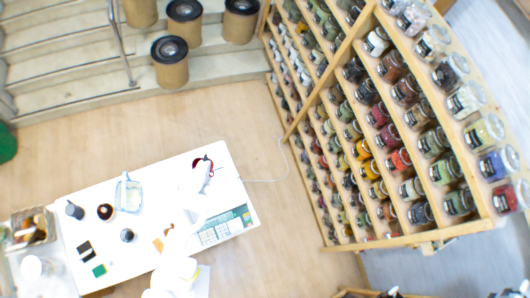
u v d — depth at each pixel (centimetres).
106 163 225.8
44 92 218.4
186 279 92.2
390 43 145.6
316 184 234.1
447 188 113.5
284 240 234.0
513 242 94.9
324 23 170.9
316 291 221.2
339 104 181.3
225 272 213.2
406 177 141.8
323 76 173.1
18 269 110.9
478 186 85.4
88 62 221.4
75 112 234.2
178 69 223.9
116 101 245.4
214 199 140.2
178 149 246.1
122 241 133.1
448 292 137.2
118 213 138.2
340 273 231.6
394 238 136.3
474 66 93.0
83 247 126.0
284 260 227.0
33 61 209.1
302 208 249.0
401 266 180.3
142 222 139.6
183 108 263.2
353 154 167.3
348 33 137.8
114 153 231.0
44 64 210.7
